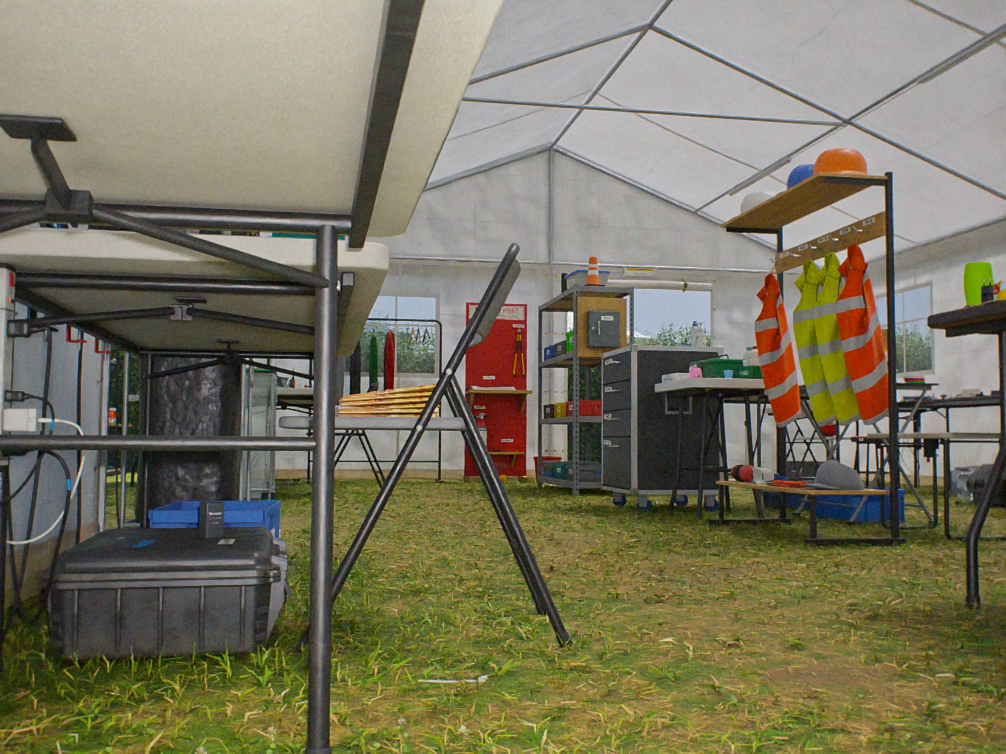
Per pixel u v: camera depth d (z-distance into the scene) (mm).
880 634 2123
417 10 613
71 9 676
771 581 2742
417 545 3838
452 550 3643
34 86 826
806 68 6935
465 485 8663
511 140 9265
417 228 9776
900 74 6573
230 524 2596
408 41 661
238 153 1016
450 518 5007
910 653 1934
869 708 1532
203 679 1687
